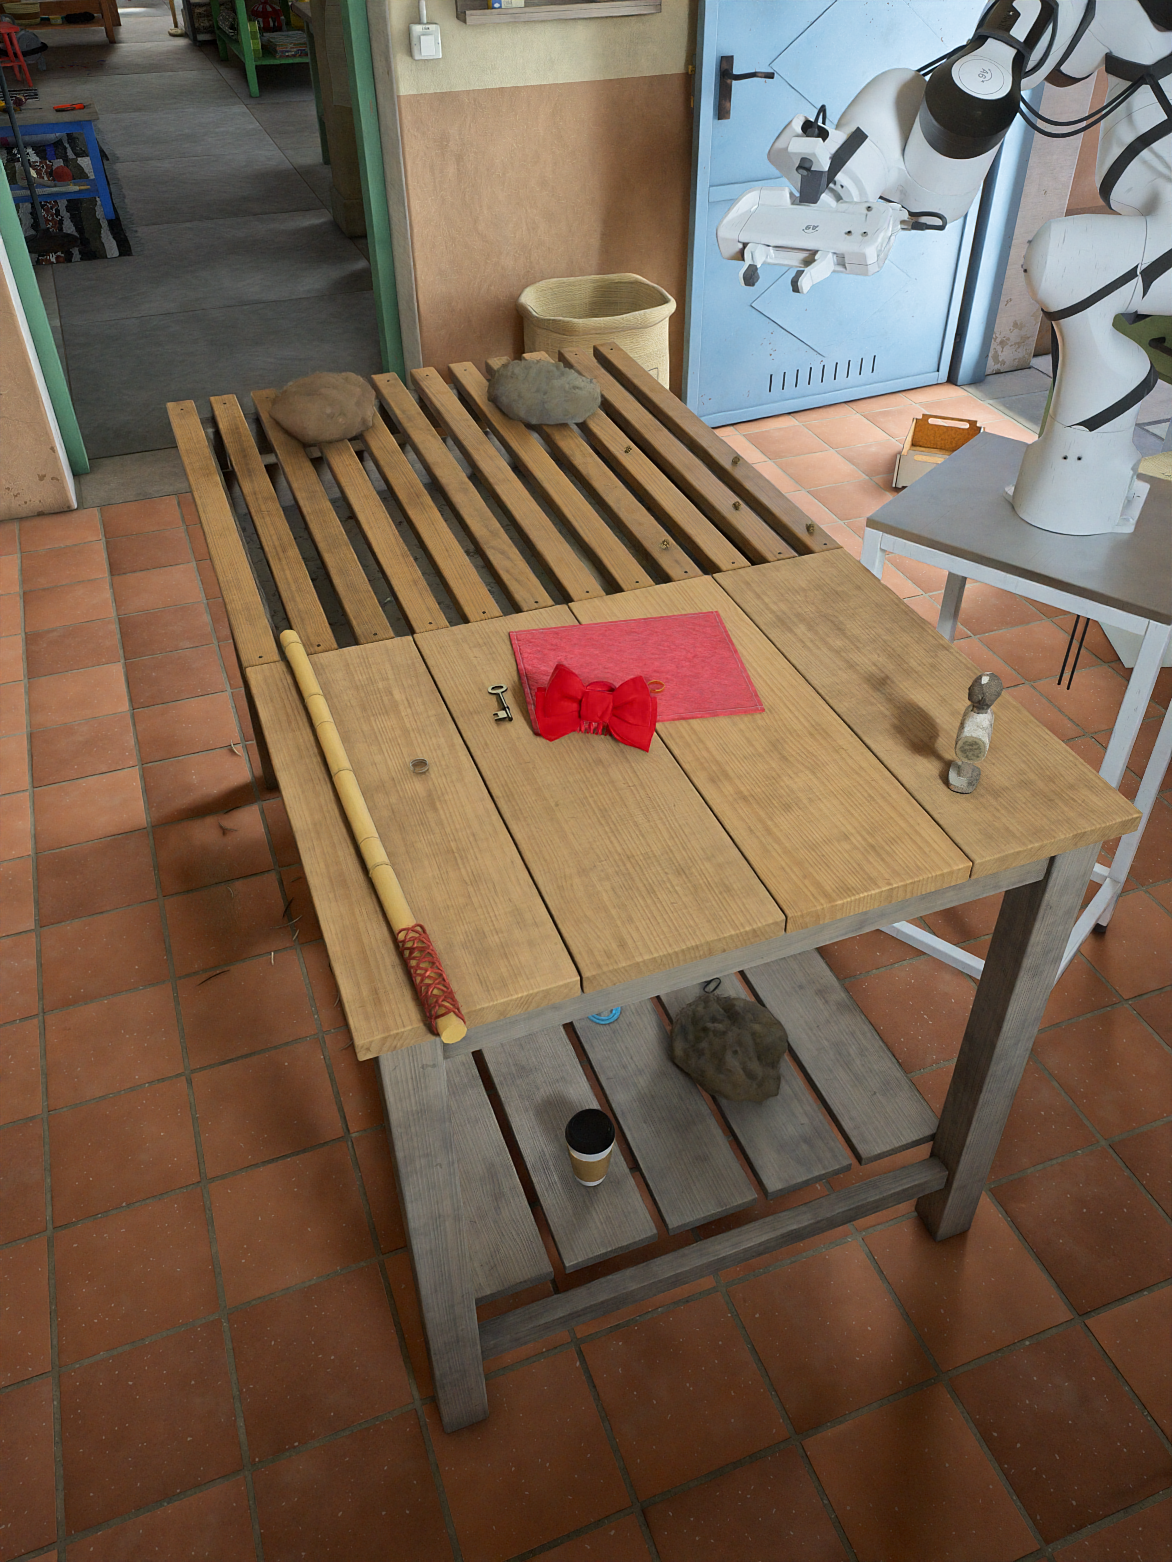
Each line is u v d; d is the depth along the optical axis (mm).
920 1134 1734
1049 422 1662
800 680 1482
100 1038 2098
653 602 1623
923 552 1708
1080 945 2097
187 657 3004
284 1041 2091
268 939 2275
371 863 1204
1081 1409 1622
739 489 1909
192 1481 1557
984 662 2979
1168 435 3487
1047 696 2870
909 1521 1519
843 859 1236
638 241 3745
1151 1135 1944
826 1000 1924
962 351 4252
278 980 2197
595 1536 1506
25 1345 1691
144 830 2514
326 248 5593
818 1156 1707
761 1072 1740
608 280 3681
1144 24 1504
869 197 1369
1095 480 1654
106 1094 2010
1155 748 2022
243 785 2623
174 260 5452
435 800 1309
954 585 2106
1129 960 2230
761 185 3614
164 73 8775
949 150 1323
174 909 2337
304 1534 1509
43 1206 1853
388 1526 1515
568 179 3561
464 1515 1524
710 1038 1774
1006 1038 1513
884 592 1641
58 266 5380
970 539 1683
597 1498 1539
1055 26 1389
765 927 1171
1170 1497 1542
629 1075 1813
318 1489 1548
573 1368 1662
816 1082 1803
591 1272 1768
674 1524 1516
